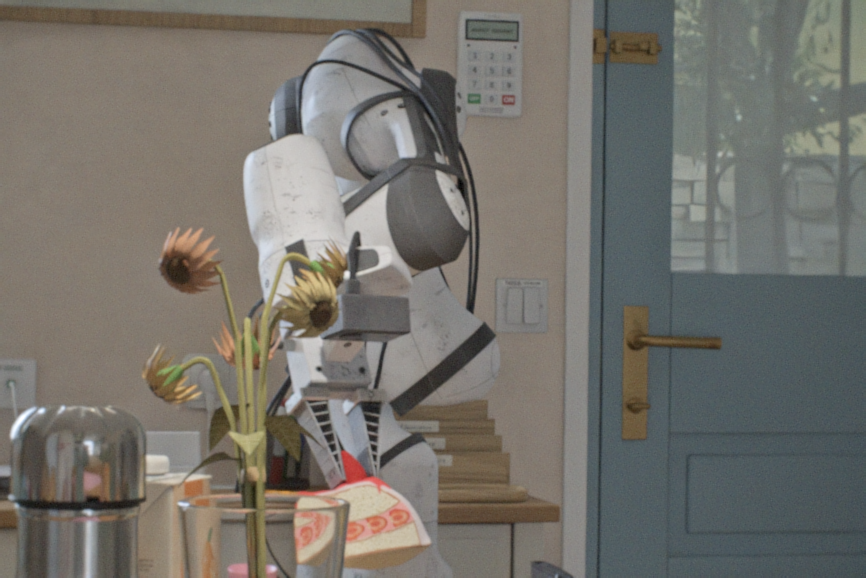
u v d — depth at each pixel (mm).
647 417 3507
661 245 3513
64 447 723
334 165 2238
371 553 1841
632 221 3502
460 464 3258
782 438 3575
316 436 1884
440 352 2542
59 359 3292
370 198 2030
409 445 2572
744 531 3552
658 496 3511
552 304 3471
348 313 1847
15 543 2955
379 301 1864
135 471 736
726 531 3545
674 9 3520
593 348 3486
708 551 3545
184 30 3336
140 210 3320
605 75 3497
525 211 3461
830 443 3595
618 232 3496
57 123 3292
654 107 3511
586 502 3483
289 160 1987
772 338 3557
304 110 2253
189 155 3338
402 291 1970
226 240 3351
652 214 3510
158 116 3327
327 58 2294
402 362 2553
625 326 3496
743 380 3545
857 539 3606
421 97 2185
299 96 2122
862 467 3599
